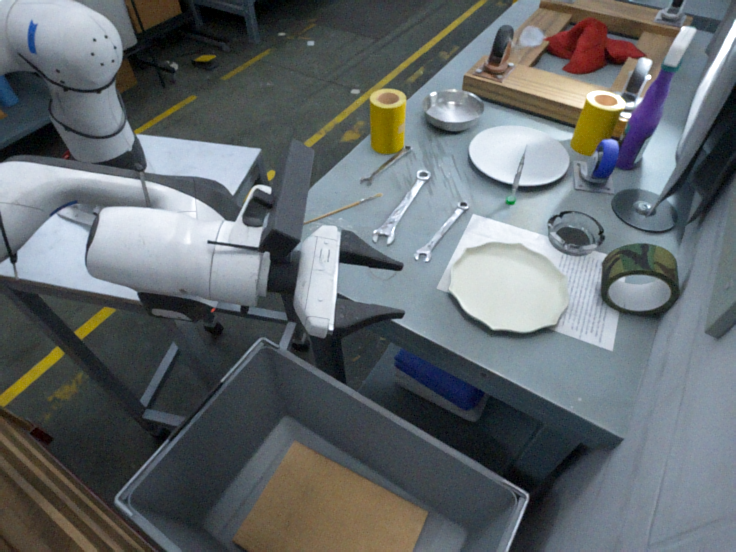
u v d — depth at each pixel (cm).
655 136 108.3
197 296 51.0
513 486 78.3
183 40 339.5
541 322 74.6
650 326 74.8
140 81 301.5
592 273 81.9
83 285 80.1
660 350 66.8
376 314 49.1
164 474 84.4
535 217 91.2
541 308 76.3
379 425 90.6
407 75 301.0
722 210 69.1
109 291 79.2
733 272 47.7
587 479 72.1
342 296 80.0
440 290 80.0
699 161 102.1
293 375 98.7
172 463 85.3
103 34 63.1
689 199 94.1
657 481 45.8
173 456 84.9
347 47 327.7
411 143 107.3
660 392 58.0
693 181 84.8
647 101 90.4
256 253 46.1
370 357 169.5
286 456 104.8
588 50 125.3
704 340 51.6
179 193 54.9
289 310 149.7
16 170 46.9
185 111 277.1
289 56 320.2
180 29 332.9
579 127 101.4
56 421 155.1
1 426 108.1
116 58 66.2
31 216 47.8
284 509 97.7
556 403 66.7
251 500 101.8
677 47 81.4
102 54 63.7
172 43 336.6
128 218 44.8
